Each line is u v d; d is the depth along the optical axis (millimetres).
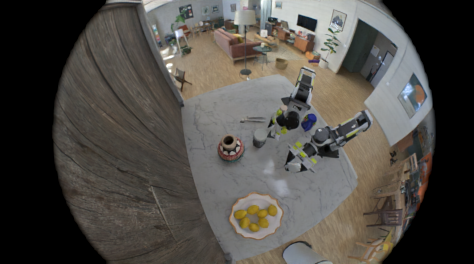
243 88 1035
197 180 652
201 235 369
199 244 305
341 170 636
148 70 432
